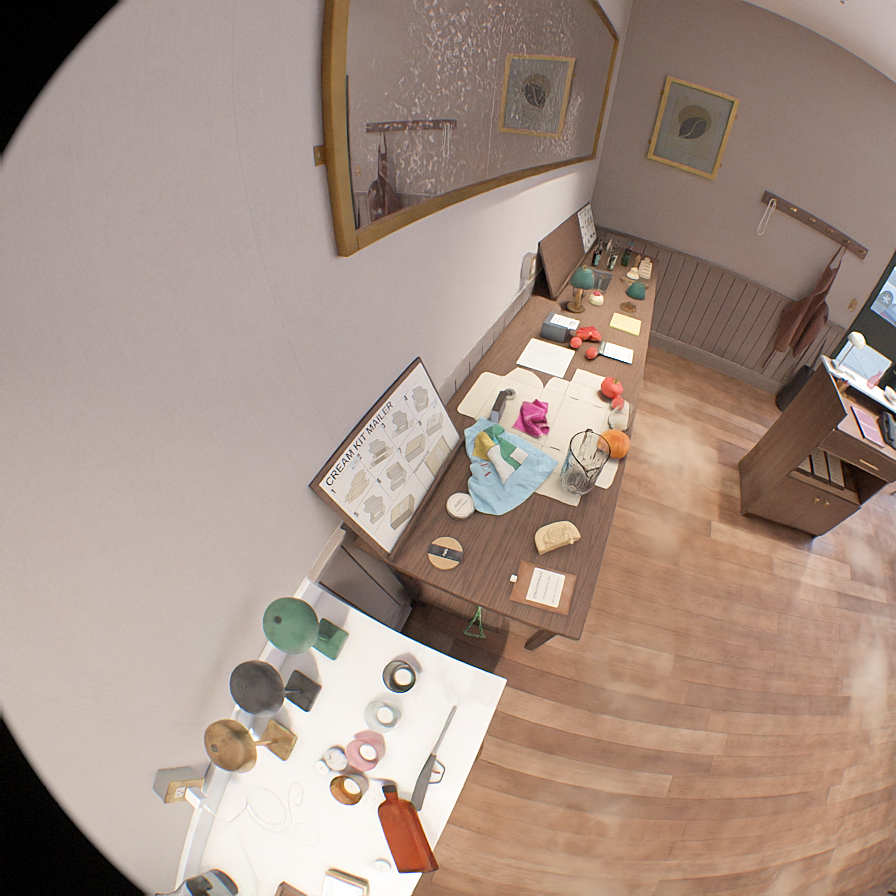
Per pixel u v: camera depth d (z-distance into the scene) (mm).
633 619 1599
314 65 230
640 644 1517
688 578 1766
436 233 740
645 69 1471
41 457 105
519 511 983
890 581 1773
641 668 1437
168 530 303
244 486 447
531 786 1035
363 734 525
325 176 377
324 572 726
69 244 85
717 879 602
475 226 905
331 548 727
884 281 1769
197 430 335
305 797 383
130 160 106
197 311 283
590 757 1142
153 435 265
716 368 3062
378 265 600
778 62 1048
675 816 920
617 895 615
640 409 2573
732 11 874
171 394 281
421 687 622
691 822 886
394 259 639
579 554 921
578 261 2095
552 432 1180
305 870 236
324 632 638
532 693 1327
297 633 460
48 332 94
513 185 1013
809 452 1526
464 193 729
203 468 357
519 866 744
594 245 2415
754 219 2009
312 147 324
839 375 1465
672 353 3133
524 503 1001
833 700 1244
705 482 2211
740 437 2539
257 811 308
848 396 1529
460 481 1019
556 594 827
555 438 1165
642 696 1345
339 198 405
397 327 754
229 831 227
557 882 685
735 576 1790
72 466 149
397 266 659
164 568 295
